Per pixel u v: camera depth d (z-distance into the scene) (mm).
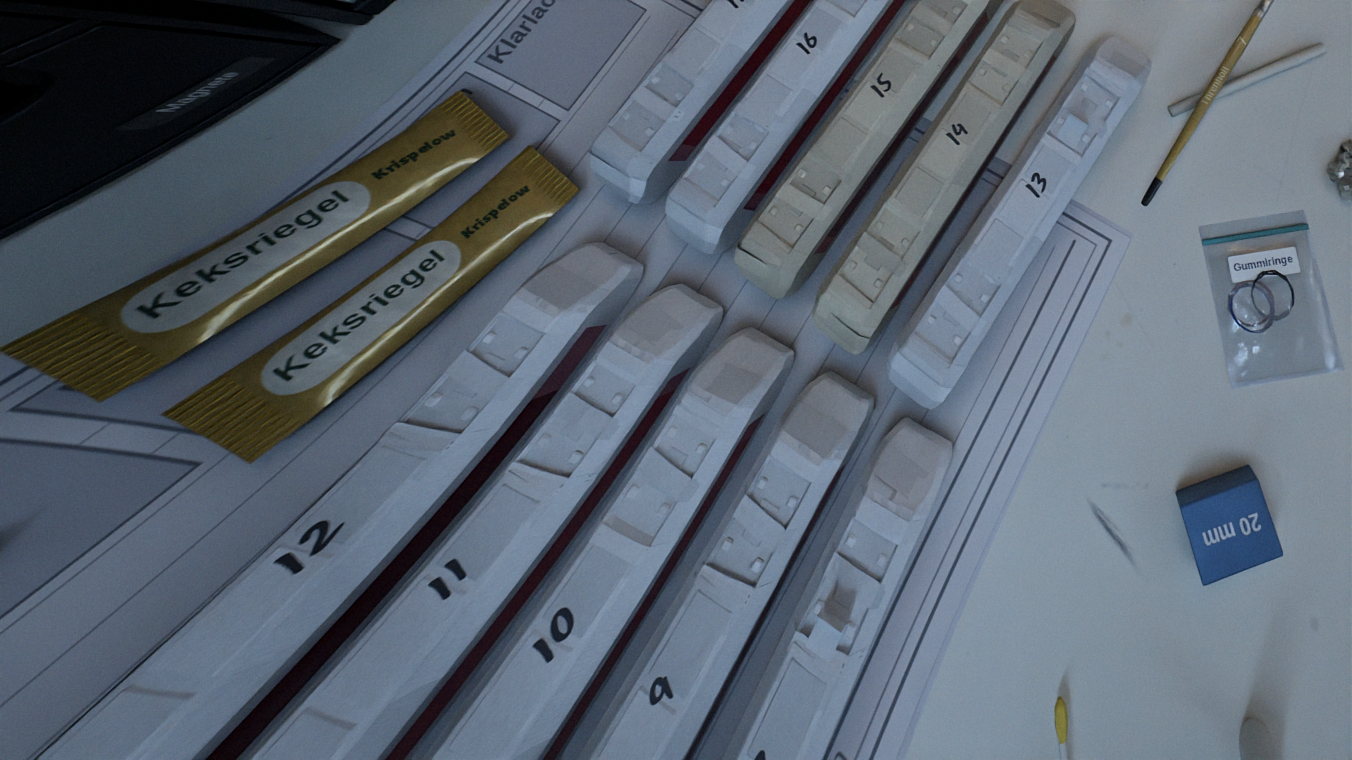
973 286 352
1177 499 352
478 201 392
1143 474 363
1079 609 349
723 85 395
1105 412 371
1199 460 365
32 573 375
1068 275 388
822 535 358
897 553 323
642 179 378
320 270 398
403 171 396
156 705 327
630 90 420
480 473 359
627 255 395
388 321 377
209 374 389
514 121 416
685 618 319
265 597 331
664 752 312
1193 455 365
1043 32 386
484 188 396
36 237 409
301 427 381
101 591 372
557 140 413
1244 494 343
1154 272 389
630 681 320
